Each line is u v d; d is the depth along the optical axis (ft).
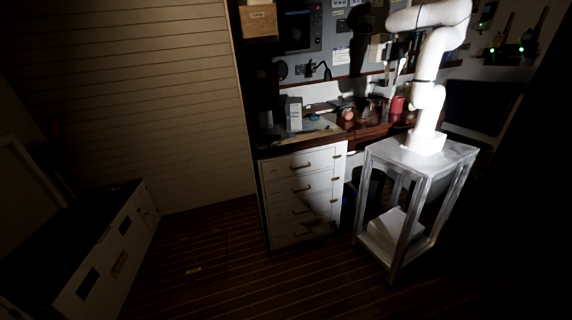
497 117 4.733
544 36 3.912
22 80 4.005
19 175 3.875
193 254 4.862
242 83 2.705
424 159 2.808
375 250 3.919
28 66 3.933
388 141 3.430
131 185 5.122
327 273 4.090
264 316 3.540
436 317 3.258
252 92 3.085
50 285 2.890
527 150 6.292
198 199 6.284
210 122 5.295
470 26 5.063
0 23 3.585
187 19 4.214
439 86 2.628
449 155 2.827
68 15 3.750
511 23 4.331
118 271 4.012
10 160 3.772
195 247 5.041
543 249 4.034
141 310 3.857
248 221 5.633
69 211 4.463
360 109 4.923
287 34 3.932
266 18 2.484
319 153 3.565
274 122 4.763
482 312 3.249
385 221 4.057
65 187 4.625
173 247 5.118
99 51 4.093
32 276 3.060
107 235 3.893
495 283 3.595
